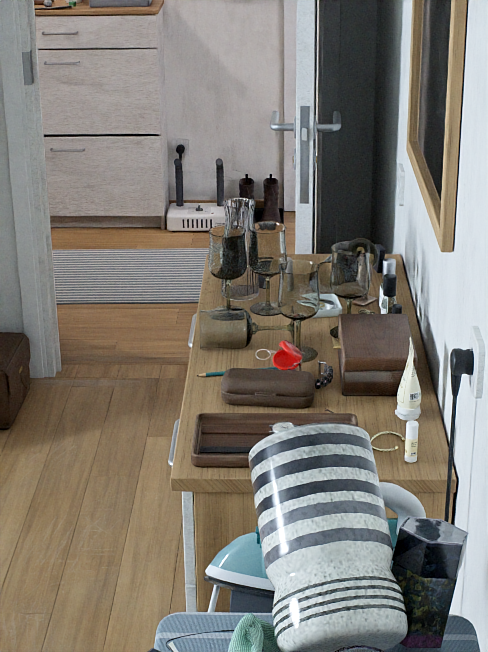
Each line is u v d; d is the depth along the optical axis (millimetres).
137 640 2809
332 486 1345
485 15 1661
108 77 5124
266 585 1526
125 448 3629
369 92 3660
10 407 3713
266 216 5391
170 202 5608
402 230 2818
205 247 5196
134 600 2949
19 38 3623
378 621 1285
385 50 3276
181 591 2981
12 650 2779
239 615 1473
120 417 3807
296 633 1294
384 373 2148
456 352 1703
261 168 5544
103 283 4822
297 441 1373
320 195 3785
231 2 5251
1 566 3082
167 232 5375
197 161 5539
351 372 2149
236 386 2119
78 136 5243
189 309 4584
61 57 5095
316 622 1282
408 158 2684
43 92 5156
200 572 2002
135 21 5027
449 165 1912
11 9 3578
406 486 1915
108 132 5219
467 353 1703
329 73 3630
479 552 1709
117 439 3679
